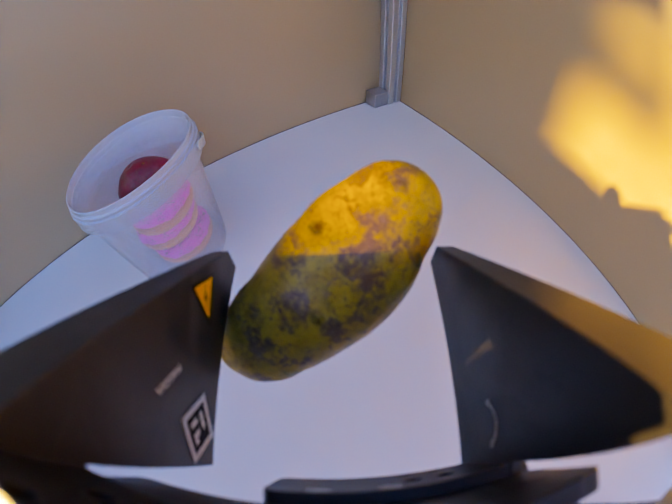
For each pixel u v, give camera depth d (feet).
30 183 1.059
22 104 0.762
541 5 0.815
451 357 0.282
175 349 0.199
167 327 0.192
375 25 1.680
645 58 0.514
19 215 1.097
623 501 0.491
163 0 0.925
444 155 1.789
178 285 0.215
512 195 1.581
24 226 1.163
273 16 1.324
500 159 1.643
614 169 0.950
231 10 1.174
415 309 1.230
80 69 0.902
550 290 0.169
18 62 0.599
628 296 1.080
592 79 0.831
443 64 1.614
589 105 0.922
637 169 0.821
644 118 0.673
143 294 0.183
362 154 1.808
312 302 0.285
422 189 0.304
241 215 1.571
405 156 1.786
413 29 1.625
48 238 1.353
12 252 1.168
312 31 1.521
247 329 0.301
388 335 1.173
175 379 0.192
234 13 1.197
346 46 1.721
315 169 1.745
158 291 0.191
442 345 1.131
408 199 0.294
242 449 0.923
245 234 1.496
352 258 0.286
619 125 0.819
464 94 1.618
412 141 1.876
